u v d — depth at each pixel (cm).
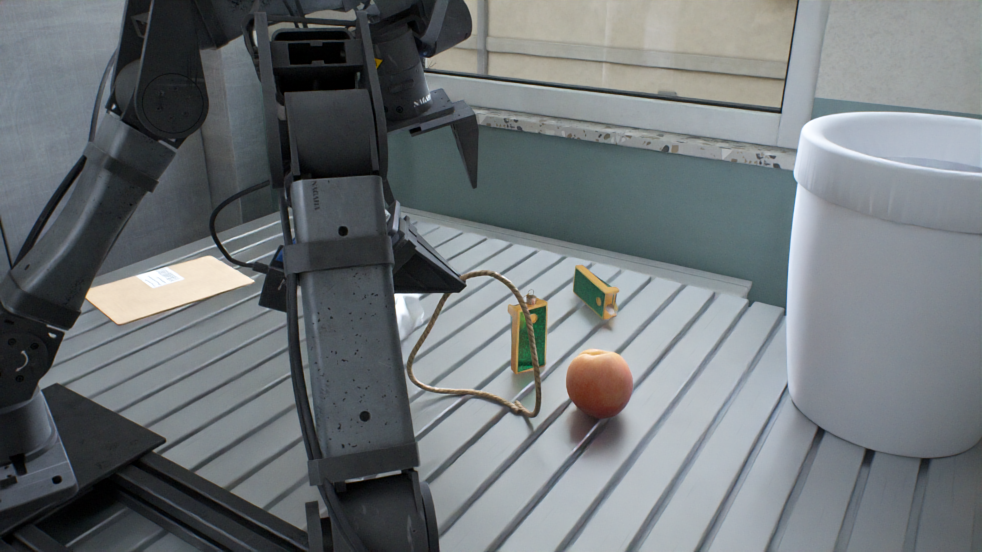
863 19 120.7
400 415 49.0
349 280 50.6
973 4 113.1
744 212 140.4
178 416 88.4
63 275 68.8
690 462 84.0
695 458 84.6
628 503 76.0
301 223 50.0
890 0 118.1
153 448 76.0
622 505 75.7
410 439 48.8
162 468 73.5
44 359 69.5
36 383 69.7
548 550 70.0
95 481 71.2
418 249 79.3
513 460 83.6
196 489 70.9
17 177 138.4
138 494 72.0
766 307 116.7
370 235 51.1
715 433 86.9
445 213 174.7
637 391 94.6
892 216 72.5
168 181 166.2
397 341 50.9
